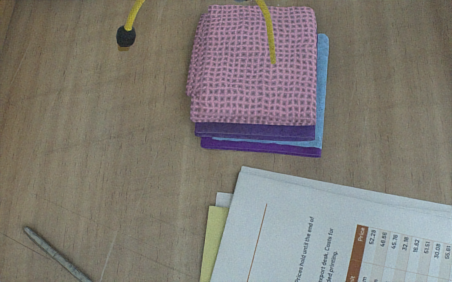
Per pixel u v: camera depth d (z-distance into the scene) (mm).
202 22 444
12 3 499
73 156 429
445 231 358
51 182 423
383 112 406
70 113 445
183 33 460
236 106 402
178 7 471
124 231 399
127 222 402
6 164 436
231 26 425
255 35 419
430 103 403
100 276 388
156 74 447
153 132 427
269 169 402
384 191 383
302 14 422
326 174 394
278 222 380
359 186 387
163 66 449
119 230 400
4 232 412
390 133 399
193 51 432
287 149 402
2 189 428
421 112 401
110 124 436
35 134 443
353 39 434
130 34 310
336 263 362
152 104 437
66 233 405
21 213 417
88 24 479
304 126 396
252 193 390
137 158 421
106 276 388
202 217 395
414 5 439
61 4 495
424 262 353
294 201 384
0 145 444
